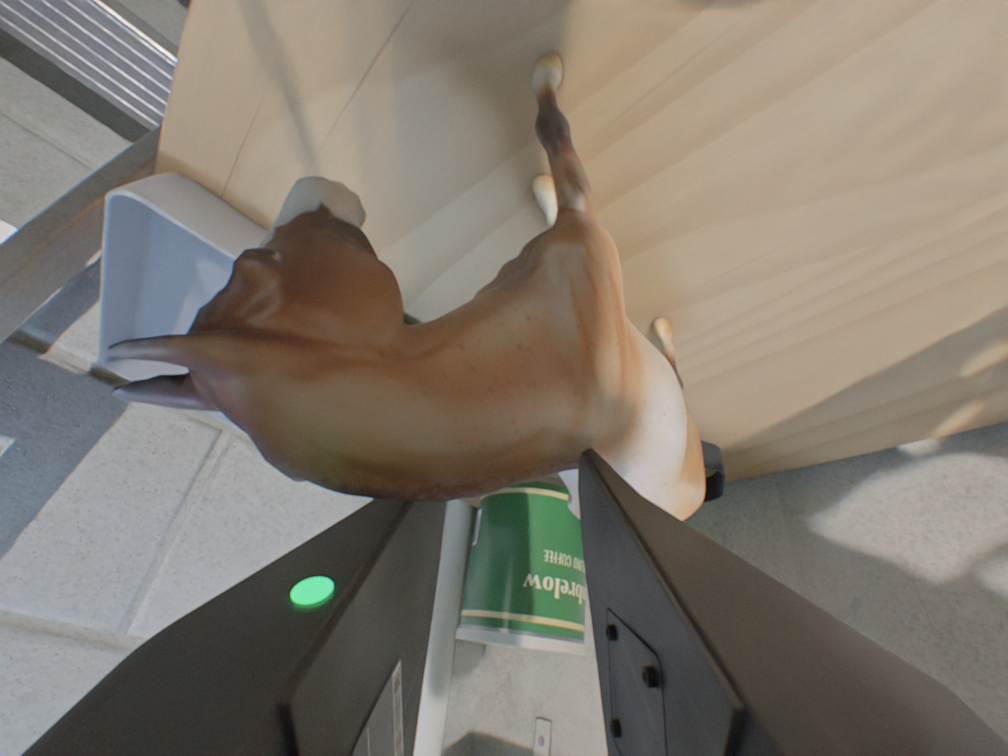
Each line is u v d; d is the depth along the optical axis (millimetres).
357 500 485
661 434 115
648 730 51
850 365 238
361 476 59
